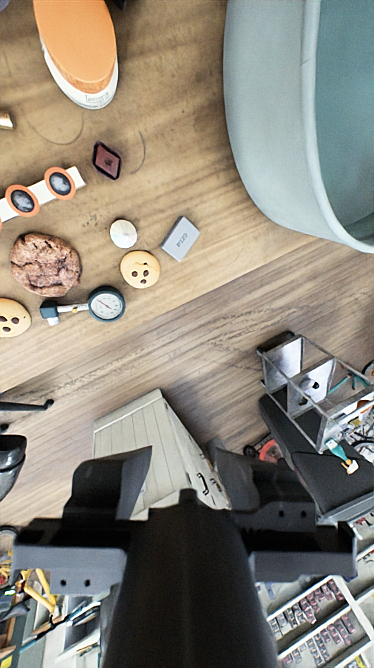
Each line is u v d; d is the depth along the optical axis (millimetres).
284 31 156
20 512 2028
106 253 305
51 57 175
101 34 171
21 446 947
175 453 1320
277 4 155
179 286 375
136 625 57
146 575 68
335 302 2021
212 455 2496
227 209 333
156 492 1188
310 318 2015
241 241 371
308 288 1779
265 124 210
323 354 2483
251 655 51
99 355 1404
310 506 104
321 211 221
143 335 1443
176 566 68
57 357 365
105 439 1563
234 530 91
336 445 1565
